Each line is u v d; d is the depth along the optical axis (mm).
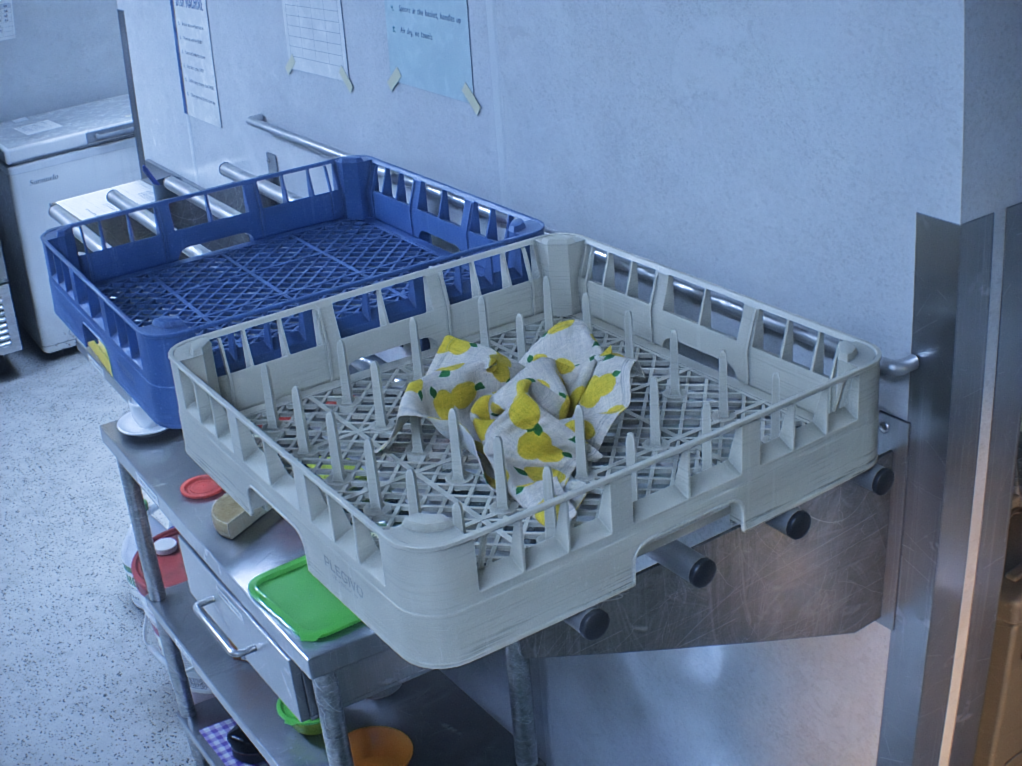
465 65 1722
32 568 3481
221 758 2460
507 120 1676
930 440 1201
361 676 1796
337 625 1715
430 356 1426
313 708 1763
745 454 1058
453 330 1453
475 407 1230
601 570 996
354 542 998
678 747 1732
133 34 2903
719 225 1384
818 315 1292
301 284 1675
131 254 1753
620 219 1530
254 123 2302
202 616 1913
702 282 1339
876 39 1130
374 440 1251
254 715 2132
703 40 1324
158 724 2824
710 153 1365
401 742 1999
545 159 1627
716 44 1310
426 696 2163
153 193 2879
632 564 1014
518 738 1951
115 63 5345
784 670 1487
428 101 1834
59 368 4827
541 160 1635
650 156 1451
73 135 4699
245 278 1710
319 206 1897
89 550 3565
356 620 1726
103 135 4719
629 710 1817
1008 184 1135
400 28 1842
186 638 2354
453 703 2141
